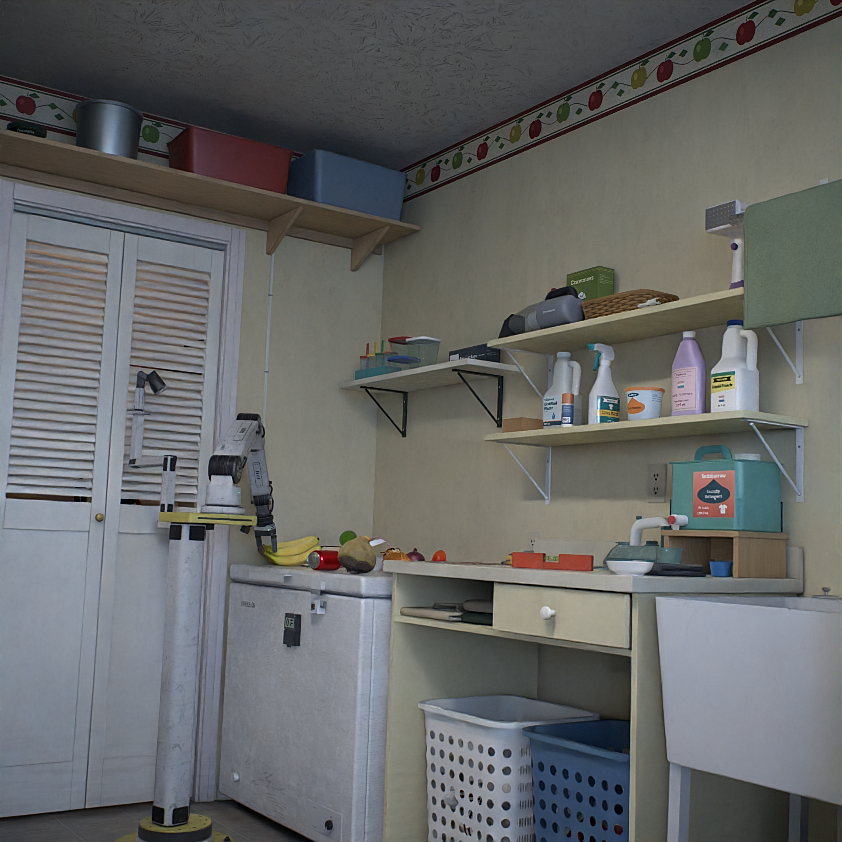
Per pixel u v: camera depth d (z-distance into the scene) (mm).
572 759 2582
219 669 3945
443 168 4195
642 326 3037
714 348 2993
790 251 2379
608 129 3435
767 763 2047
